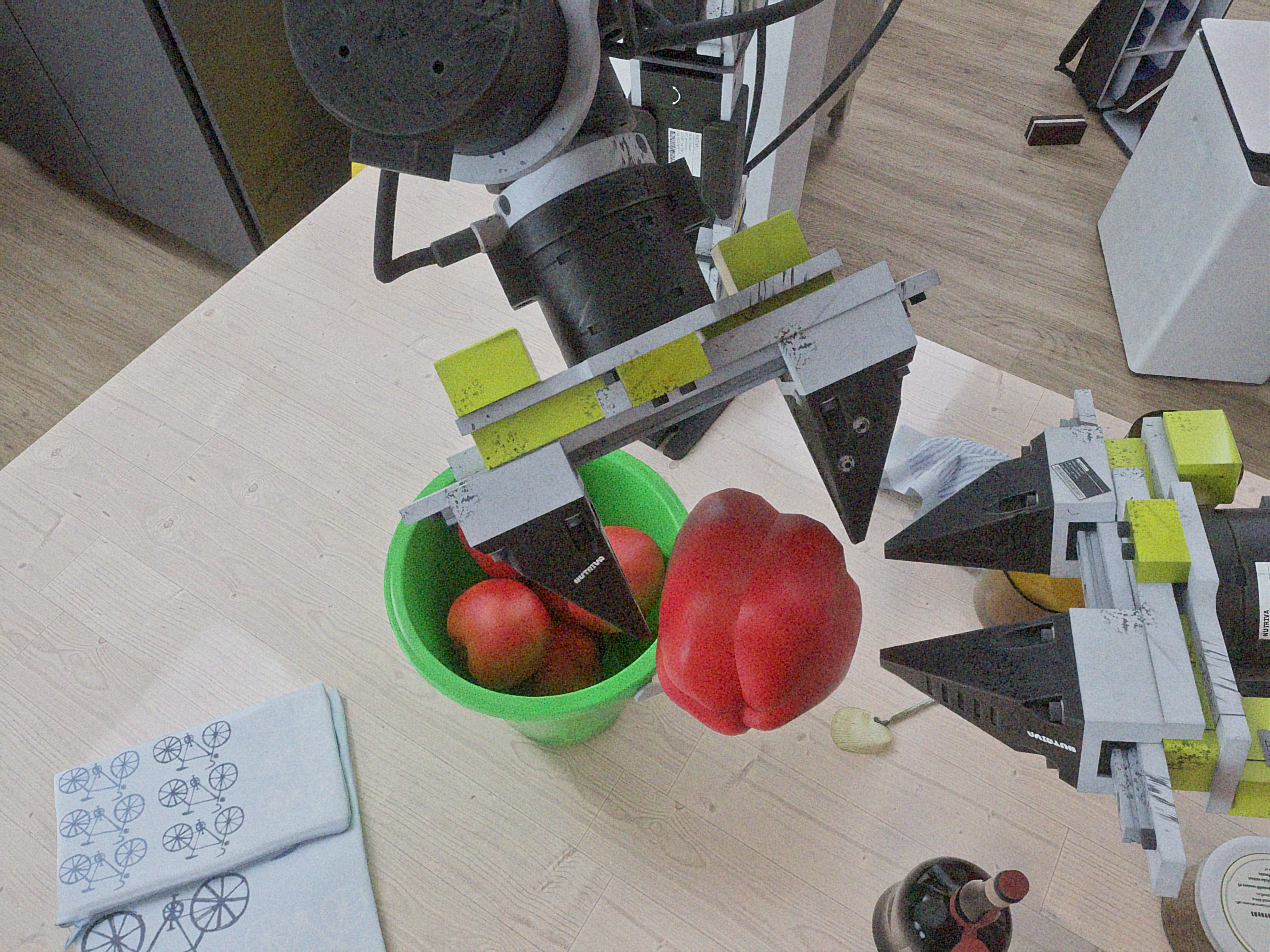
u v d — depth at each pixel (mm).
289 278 916
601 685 490
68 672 688
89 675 687
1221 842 618
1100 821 625
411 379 843
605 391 314
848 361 318
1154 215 1768
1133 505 314
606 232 302
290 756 637
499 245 319
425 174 239
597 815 629
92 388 1811
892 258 2000
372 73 229
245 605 718
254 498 773
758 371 332
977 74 2370
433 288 907
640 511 581
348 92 231
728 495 362
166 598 722
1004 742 311
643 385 304
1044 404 823
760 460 791
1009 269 1979
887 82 2353
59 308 1931
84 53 1540
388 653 695
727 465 789
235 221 1674
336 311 891
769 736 659
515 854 616
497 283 910
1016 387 834
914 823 625
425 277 915
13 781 644
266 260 930
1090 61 2245
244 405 827
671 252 310
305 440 806
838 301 315
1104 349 1853
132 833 611
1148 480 346
